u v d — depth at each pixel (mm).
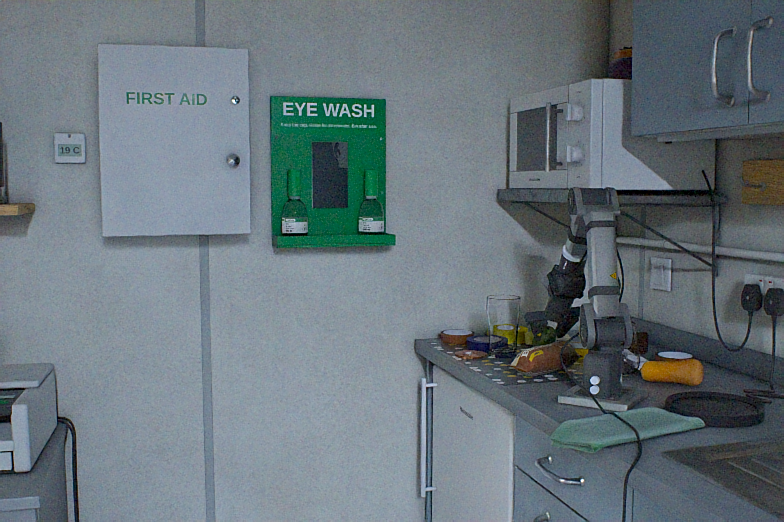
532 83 2372
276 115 2166
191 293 2161
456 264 2358
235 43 2133
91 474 2131
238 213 2024
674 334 2125
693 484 1177
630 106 1883
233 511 2244
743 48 1438
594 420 1471
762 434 1412
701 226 2036
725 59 1486
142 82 1934
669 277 2158
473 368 1942
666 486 1173
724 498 1122
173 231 1985
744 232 1884
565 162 1983
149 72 1936
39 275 2052
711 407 1532
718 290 1979
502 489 1840
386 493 2363
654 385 1771
